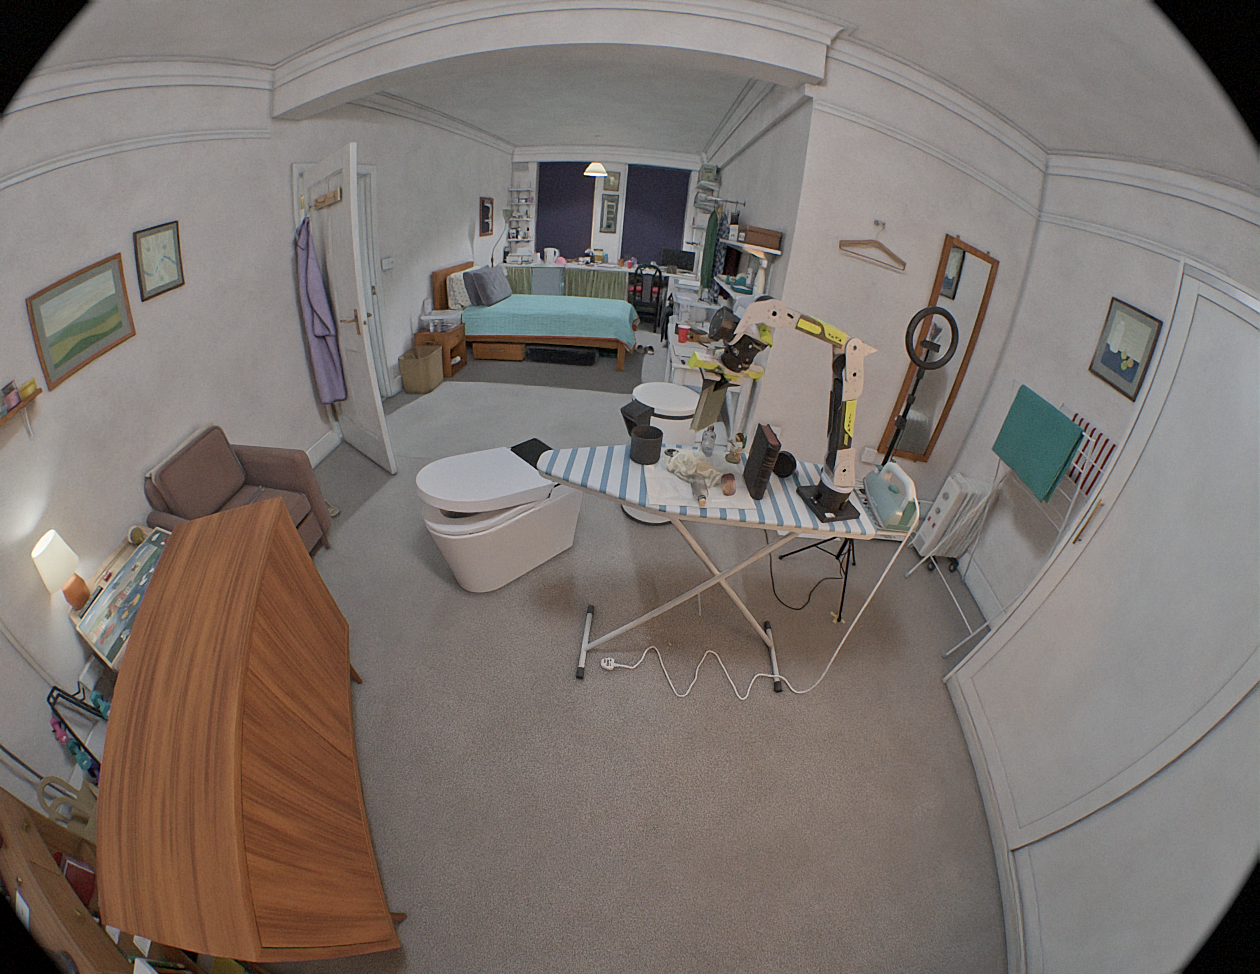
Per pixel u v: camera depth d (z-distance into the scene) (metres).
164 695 0.413
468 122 3.010
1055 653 0.892
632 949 0.736
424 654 1.503
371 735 1.187
